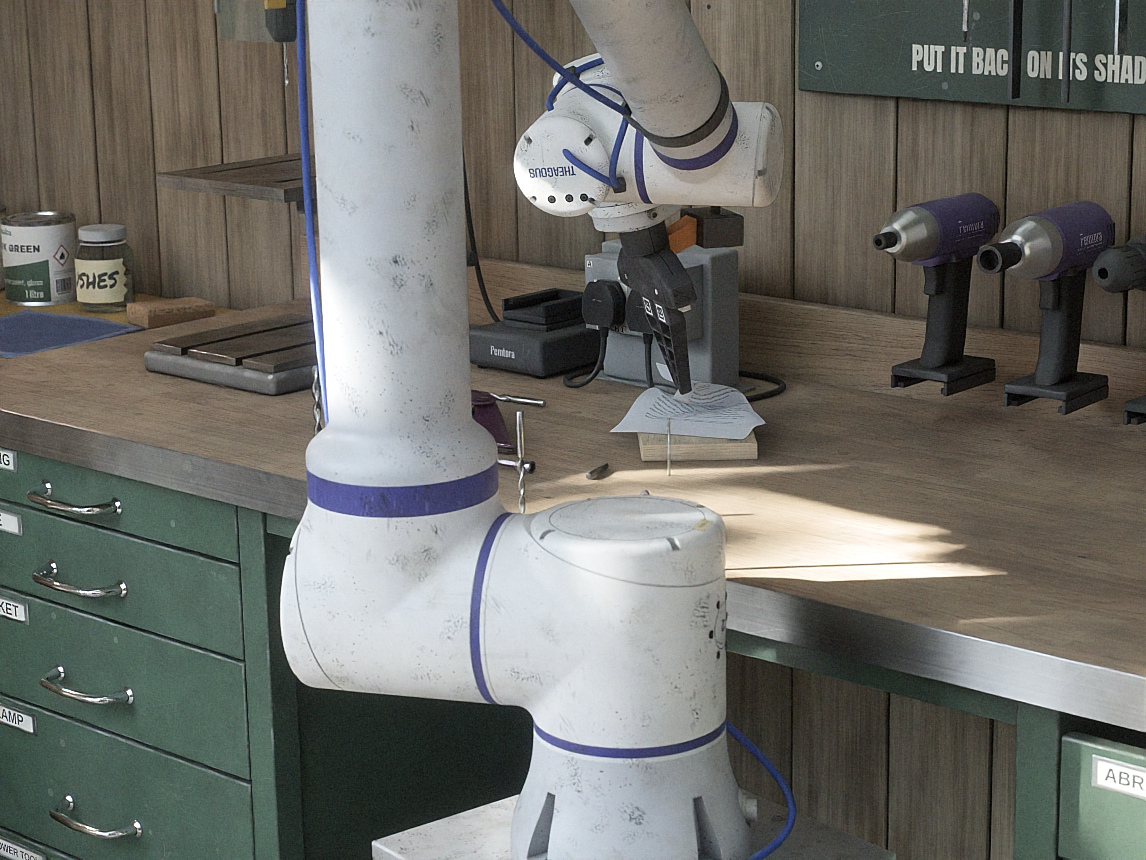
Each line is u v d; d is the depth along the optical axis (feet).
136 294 12.243
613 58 6.900
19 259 11.943
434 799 9.492
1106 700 6.250
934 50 8.860
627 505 6.598
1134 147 8.483
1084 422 8.725
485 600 6.387
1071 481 7.999
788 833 6.567
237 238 11.721
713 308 9.193
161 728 9.137
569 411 9.074
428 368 6.383
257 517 8.533
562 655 6.340
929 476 8.090
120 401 9.360
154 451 8.673
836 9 9.108
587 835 6.393
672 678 6.332
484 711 9.640
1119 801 6.409
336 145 6.255
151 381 9.692
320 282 11.265
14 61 12.619
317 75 6.263
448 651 6.434
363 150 6.221
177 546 8.923
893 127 9.124
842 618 6.766
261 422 8.989
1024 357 8.840
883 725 9.682
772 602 6.922
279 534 8.497
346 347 6.388
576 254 10.294
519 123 10.369
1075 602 6.767
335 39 6.178
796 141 9.430
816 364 9.467
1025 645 6.423
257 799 8.832
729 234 8.399
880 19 8.988
